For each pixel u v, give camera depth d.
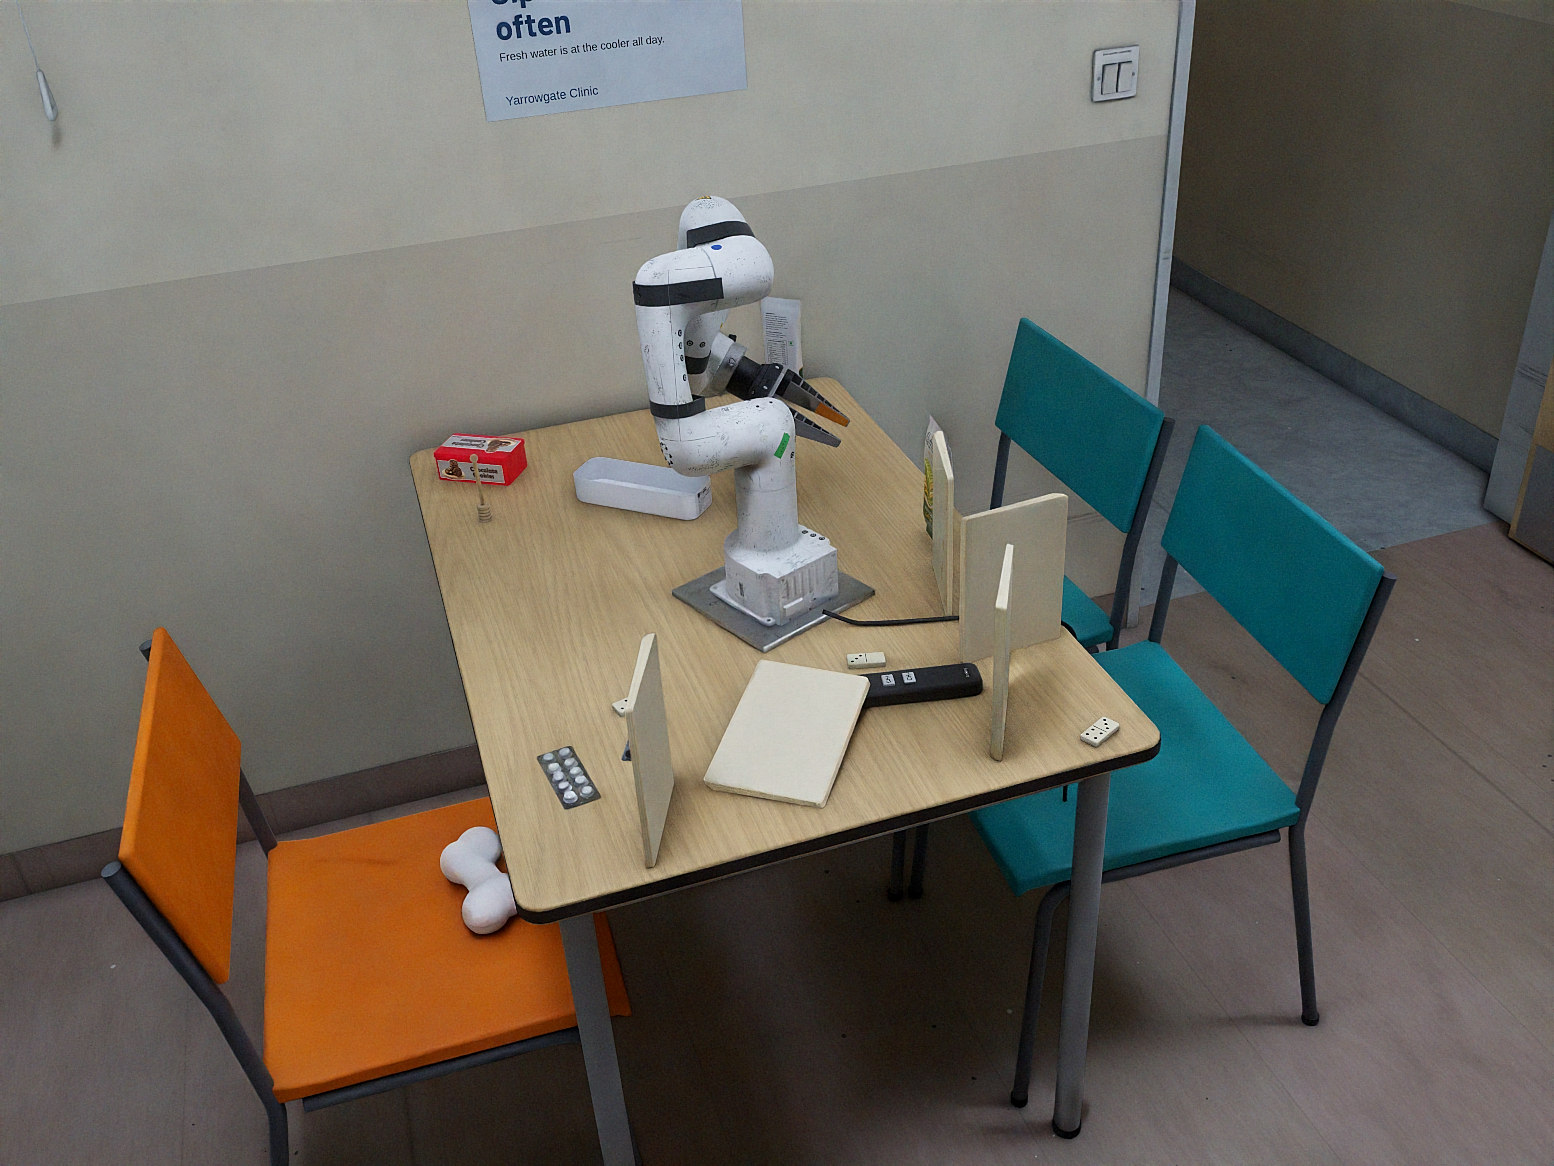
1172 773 2.054
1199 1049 2.184
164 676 1.730
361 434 2.379
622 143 2.283
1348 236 4.003
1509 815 2.592
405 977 1.790
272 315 2.237
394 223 2.229
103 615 2.387
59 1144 2.135
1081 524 2.978
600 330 2.425
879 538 2.080
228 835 1.726
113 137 2.044
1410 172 3.721
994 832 1.978
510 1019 1.722
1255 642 3.090
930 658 1.817
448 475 2.295
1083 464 2.371
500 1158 2.078
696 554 2.066
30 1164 2.108
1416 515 3.516
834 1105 2.129
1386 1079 2.122
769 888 2.523
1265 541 1.990
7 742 2.443
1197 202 4.670
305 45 2.066
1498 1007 2.225
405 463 2.429
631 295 2.412
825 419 2.429
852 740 1.682
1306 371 4.265
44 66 1.974
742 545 1.897
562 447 2.385
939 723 1.702
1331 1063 2.150
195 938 1.514
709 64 2.265
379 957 1.822
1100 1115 2.092
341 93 2.113
